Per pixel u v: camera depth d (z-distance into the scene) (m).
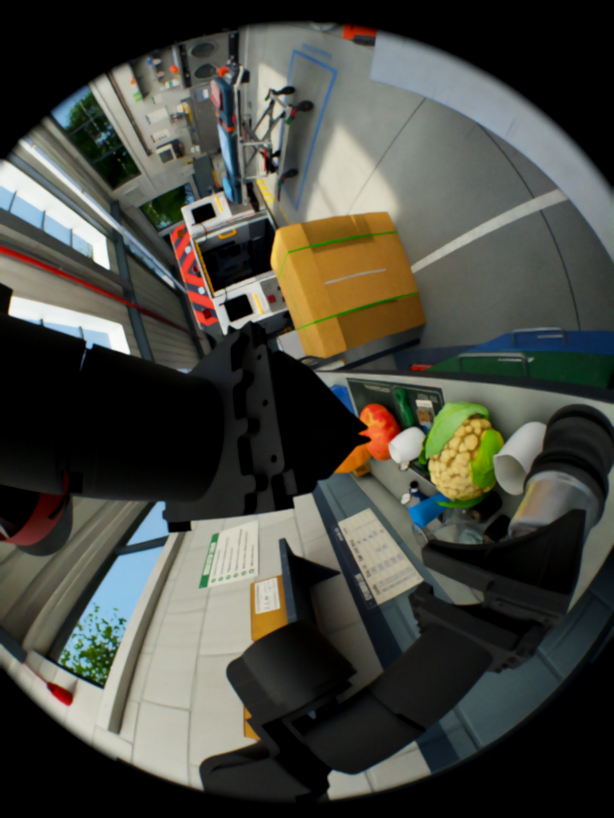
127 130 1.250
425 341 1.614
